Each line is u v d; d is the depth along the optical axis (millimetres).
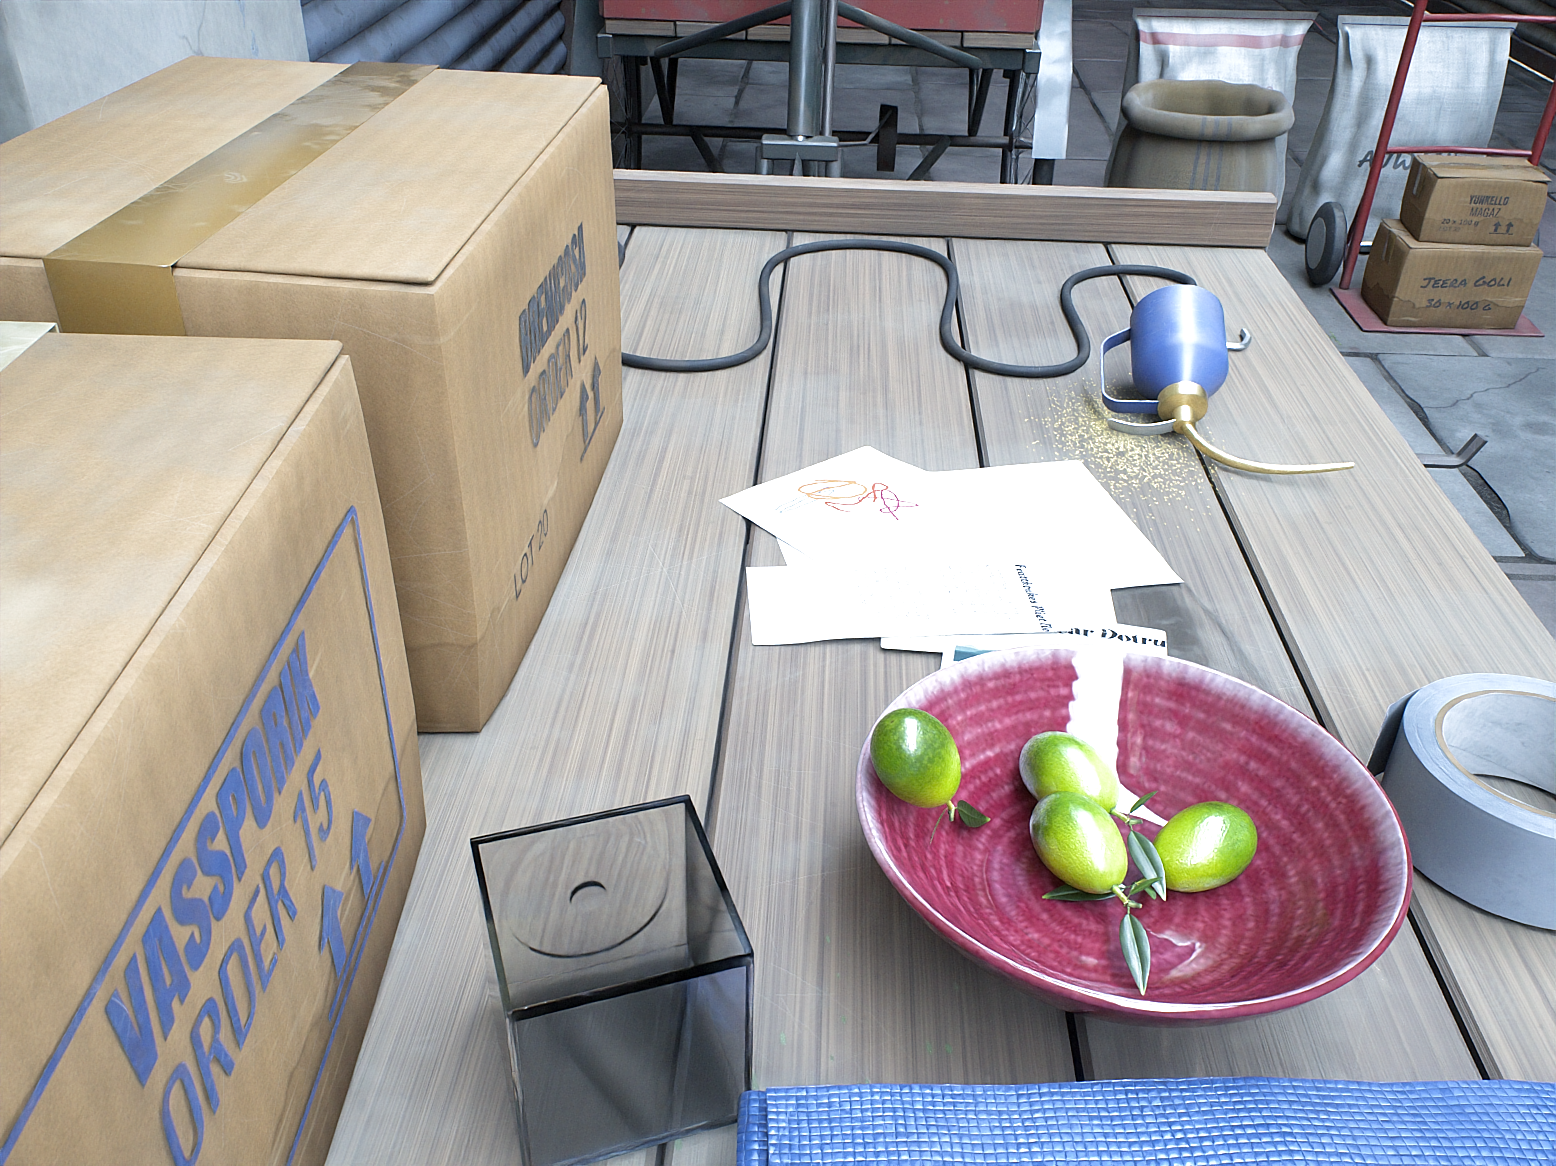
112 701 298
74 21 1234
